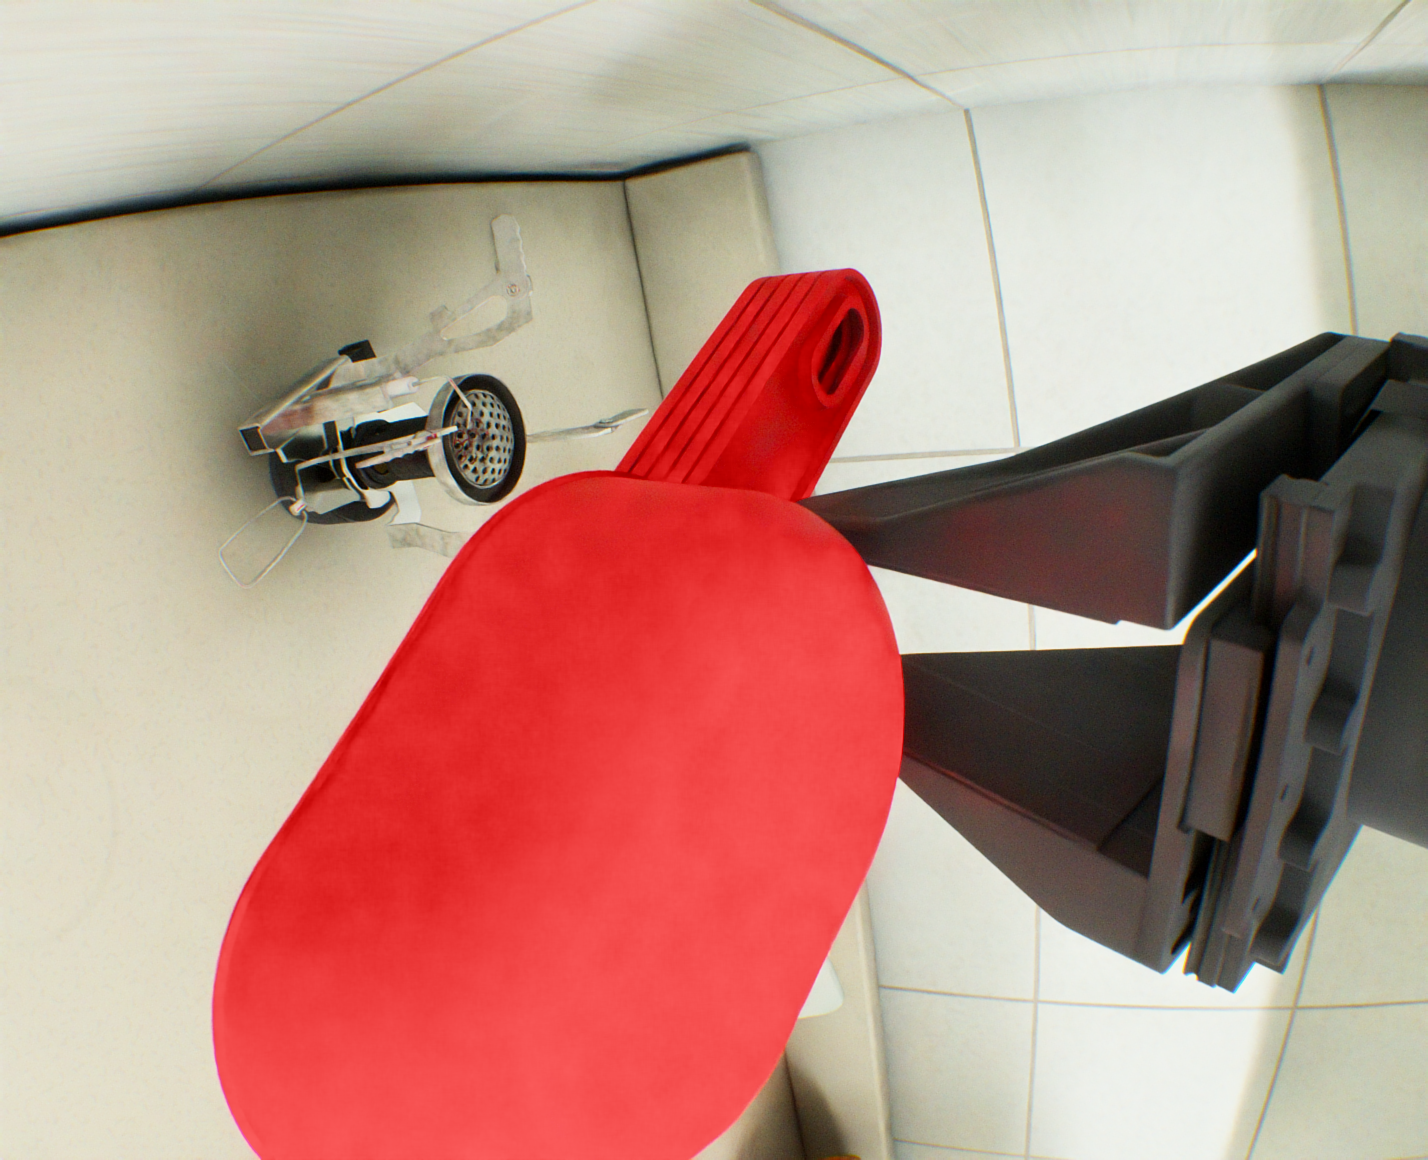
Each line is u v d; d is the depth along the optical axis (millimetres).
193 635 220
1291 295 315
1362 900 372
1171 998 436
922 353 393
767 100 288
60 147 137
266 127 181
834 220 389
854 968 491
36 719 177
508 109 233
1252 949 121
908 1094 538
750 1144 498
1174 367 348
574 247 371
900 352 397
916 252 379
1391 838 358
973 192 360
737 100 280
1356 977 383
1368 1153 405
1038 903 144
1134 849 130
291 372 249
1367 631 100
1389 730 107
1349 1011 390
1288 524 98
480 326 322
